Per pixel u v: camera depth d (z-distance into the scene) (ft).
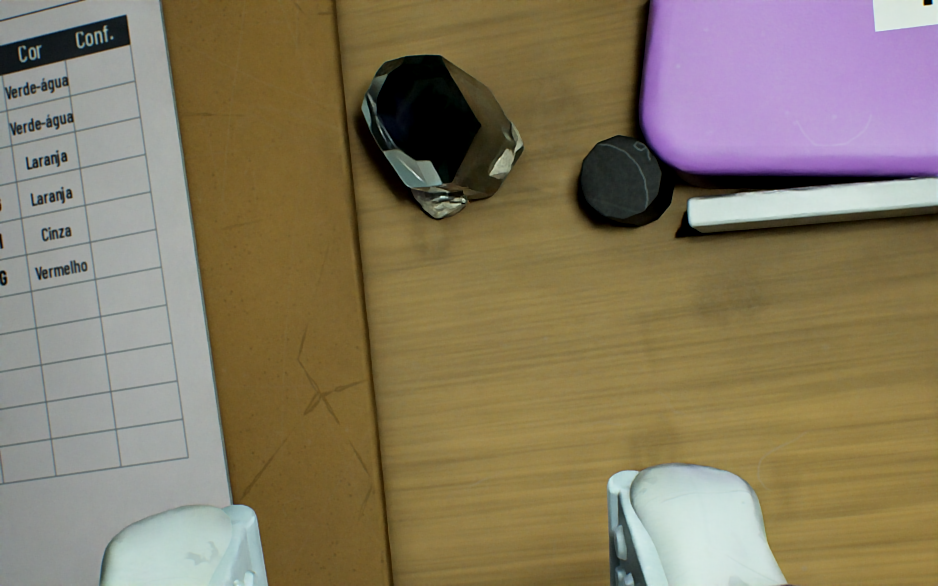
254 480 0.875
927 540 0.769
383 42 0.868
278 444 0.870
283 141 0.873
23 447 0.919
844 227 0.785
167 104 0.892
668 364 0.813
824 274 0.788
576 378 0.829
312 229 0.866
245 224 0.879
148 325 0.894
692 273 0.810
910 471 0.773
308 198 0.867
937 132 0.654
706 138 0.686
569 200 0.832
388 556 0.852
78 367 0.908
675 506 0.331
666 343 0.813
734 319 0.802
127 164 0.900
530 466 0.836
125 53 0.902
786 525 0.792
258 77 0.878
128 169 0.900
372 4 0.871
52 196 0.916
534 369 0.836
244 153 0.880
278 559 0.869
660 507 0.332
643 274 0.818
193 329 0.884
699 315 0.808
